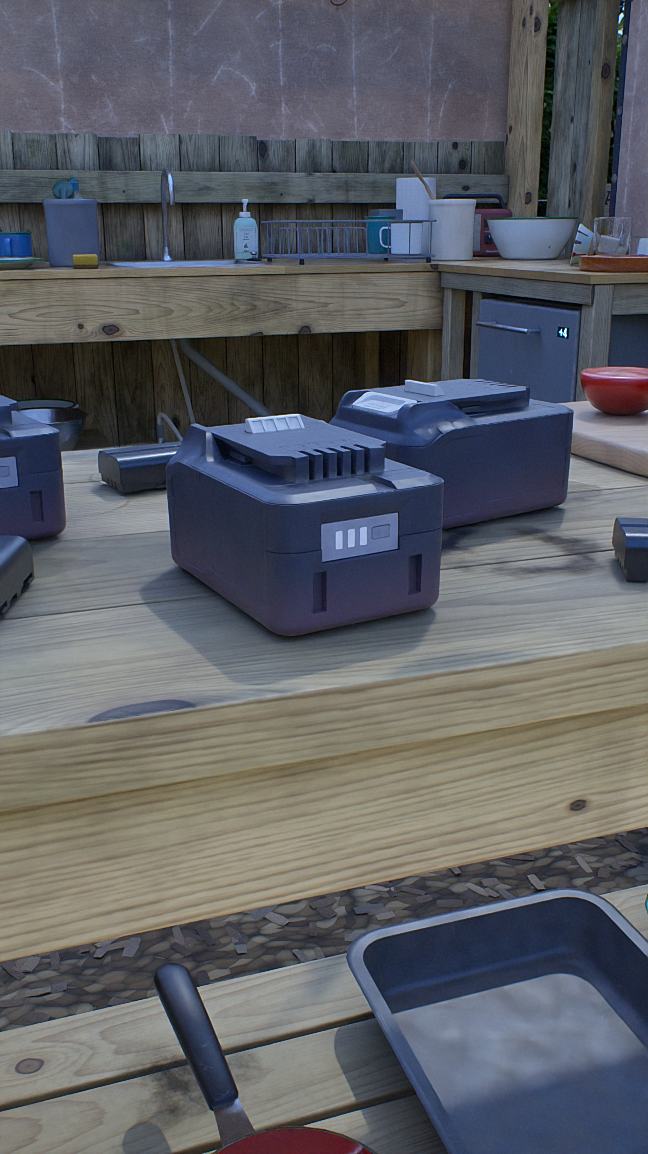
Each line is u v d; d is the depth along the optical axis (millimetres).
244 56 3047
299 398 3379
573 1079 814
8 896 364
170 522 481
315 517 389
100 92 2957
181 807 375
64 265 2604
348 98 3176
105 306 2468
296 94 3123
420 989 908
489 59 3277
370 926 1563
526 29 3150
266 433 451
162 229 3088
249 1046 857
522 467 561
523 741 415
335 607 405
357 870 408
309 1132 670
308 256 2680
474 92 3295
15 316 2411
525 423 554
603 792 437
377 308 2683
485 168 3347
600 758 431
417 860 416
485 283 2469
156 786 369
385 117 3229
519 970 932
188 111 3045
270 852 393
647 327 2181
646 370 794
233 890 393
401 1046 774
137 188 2992
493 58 3280
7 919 366
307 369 3359
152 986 1442
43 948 374
